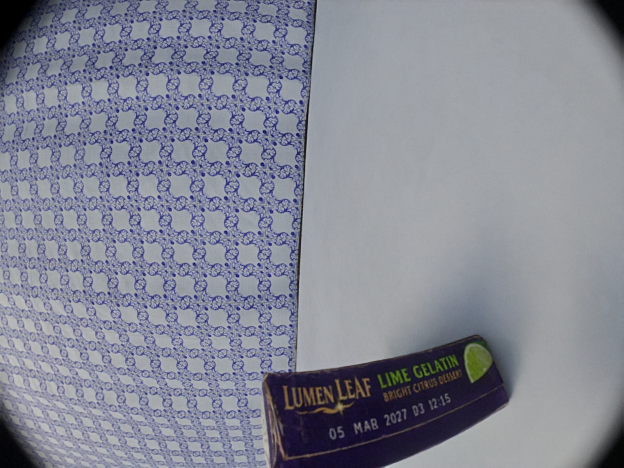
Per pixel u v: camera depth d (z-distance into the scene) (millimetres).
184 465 394
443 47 78
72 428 312
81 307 293
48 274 273
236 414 400
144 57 263
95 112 266
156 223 323
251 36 303
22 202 243
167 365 356
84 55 232
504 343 58
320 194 268
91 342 312
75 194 273
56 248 278
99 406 320
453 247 84
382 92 132
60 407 300
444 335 85
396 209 123
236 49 304
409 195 112
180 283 348
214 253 359
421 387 51
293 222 375
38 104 224
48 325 282
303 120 359
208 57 291
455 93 77
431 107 92
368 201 155
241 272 374
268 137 348
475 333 70
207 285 360
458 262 81
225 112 326
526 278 54
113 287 313
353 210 179
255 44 310
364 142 159
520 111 52
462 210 79
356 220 173
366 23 145
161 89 285
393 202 126
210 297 359
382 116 134
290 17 310
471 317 73
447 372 55
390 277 127
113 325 317
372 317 145
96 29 226
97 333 313
